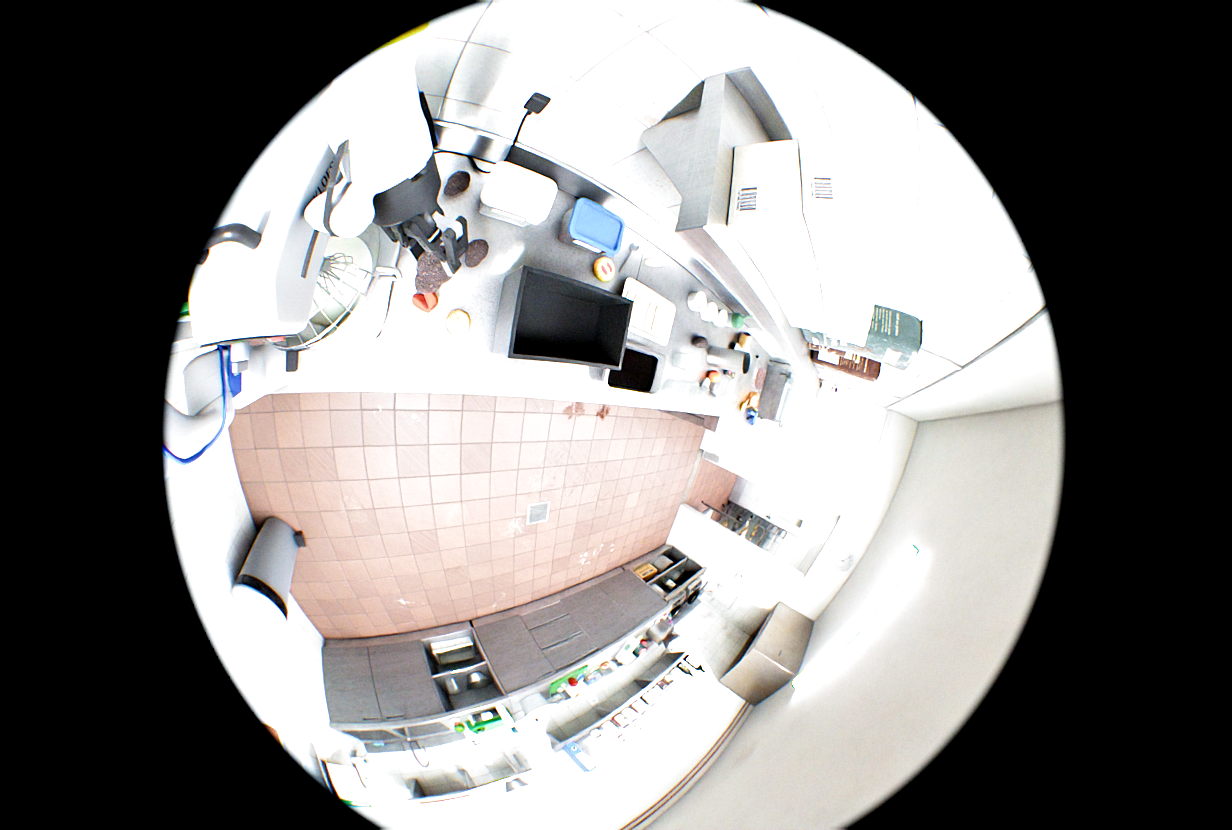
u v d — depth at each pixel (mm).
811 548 3887
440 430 1270
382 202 83
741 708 1543
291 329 90
